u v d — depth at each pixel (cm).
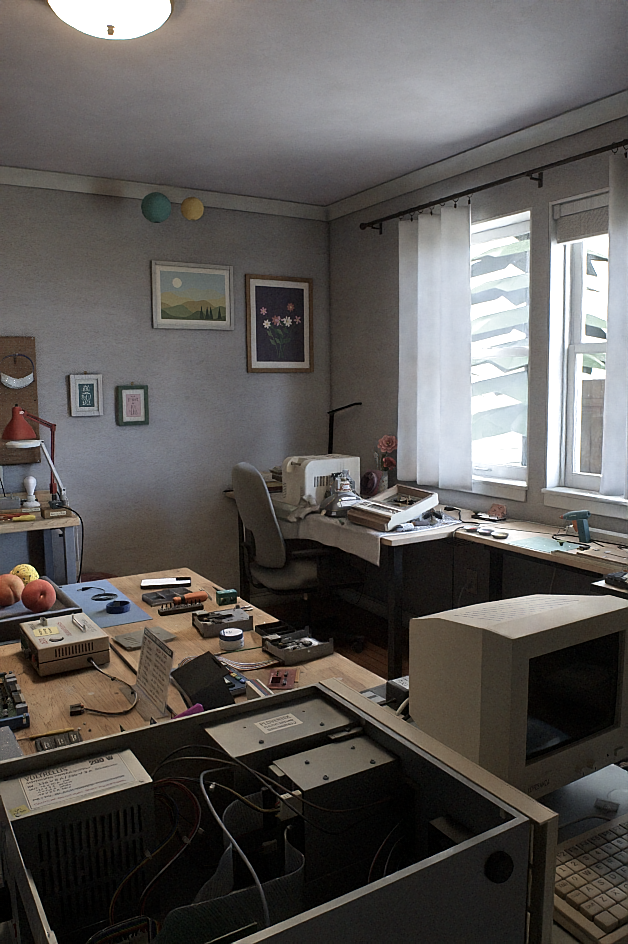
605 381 272.9
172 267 398.1
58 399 373.8
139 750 81.5
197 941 62.5
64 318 371.5
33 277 361.7
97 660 155.5
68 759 77.3
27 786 71.5
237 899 63.8
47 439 372.7
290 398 445.2
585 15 206.9
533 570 325.0
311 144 324.1
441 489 375.1
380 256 405.4
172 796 84.1
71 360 375.4
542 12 205.5
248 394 430.2
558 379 313.2
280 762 78.2
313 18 209.4
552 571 315.6
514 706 87.5
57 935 68.6
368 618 423.6
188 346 408.1
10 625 171.4
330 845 75.0
